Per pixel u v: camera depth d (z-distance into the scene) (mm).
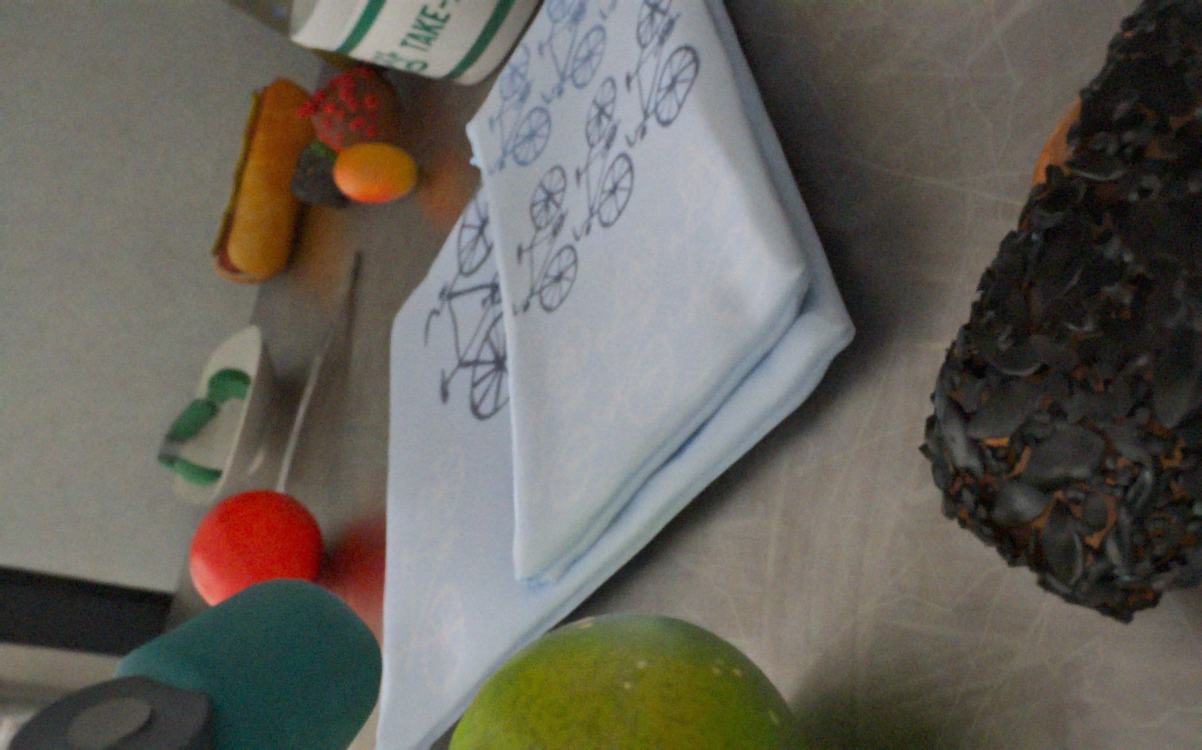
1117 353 104
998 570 137
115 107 789
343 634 103
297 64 865
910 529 152
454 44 383
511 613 231
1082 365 108
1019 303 117
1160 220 104
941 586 145
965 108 167
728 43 226
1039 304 117
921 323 162
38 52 764
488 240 325
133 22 800
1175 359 98
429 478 302
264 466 582
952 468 123
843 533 164
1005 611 134
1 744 3312
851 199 186
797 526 174
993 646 135
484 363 304
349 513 409
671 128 215
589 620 149
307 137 702
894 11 190
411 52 387
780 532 178
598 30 277
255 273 681
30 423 743
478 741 135
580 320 236
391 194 450
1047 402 111
